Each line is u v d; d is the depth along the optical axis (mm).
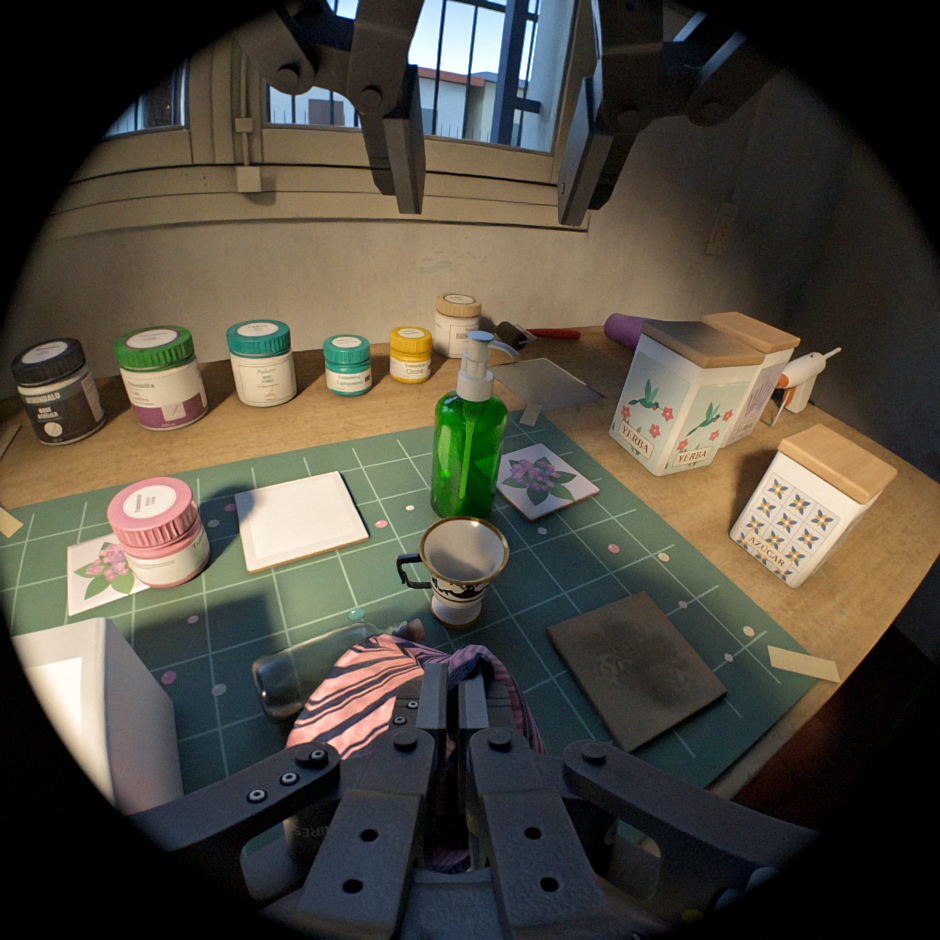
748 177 895
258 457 431
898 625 1178
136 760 156
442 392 593
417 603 319
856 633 337
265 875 66
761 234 1028
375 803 61
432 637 298
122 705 164
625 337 791
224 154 456
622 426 525
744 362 428
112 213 437
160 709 208
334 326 670
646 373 476
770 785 898
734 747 254
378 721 243
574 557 374
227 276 556
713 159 822
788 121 848
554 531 396
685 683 283
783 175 942
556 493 432
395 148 107
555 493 431
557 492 433
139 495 283
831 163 999
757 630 330
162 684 243
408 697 112
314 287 622
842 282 1162
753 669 301
